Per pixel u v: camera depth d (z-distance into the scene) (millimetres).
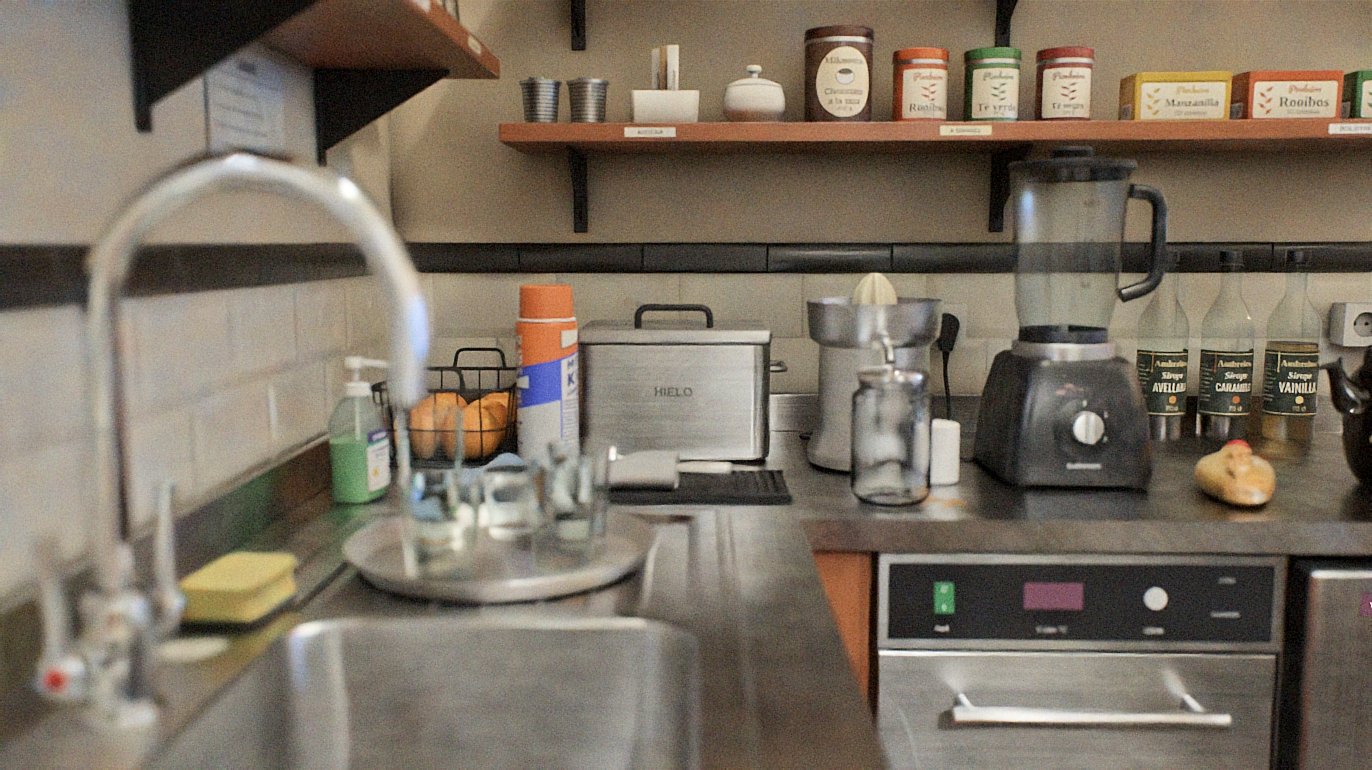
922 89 1663
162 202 703
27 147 847
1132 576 1318
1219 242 1844
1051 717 1283
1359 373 1443
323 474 1431
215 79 1165
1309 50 1809
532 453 1534
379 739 931
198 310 1131
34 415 854
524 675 927
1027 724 1283
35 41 858
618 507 1315
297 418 1411
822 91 1663
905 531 1276
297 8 1001
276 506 1272
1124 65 1815
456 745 931
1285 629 1375
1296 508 1332
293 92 1397
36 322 859
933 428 1444
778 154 1839
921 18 1811
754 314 1870
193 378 1121
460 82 1832
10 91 826
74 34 910
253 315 1270
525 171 1847
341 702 928
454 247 1857
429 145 1845
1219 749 1347
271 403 1331
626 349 1577
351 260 1603
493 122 1839
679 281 1868
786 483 1464
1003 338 1872
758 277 1865
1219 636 1325
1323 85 1621
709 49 1821
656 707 922
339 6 1086
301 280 1413
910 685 1343
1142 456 1427
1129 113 1650
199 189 705
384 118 1802
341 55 1370
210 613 907
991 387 1543
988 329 1868
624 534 1194
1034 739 1348
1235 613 1321
